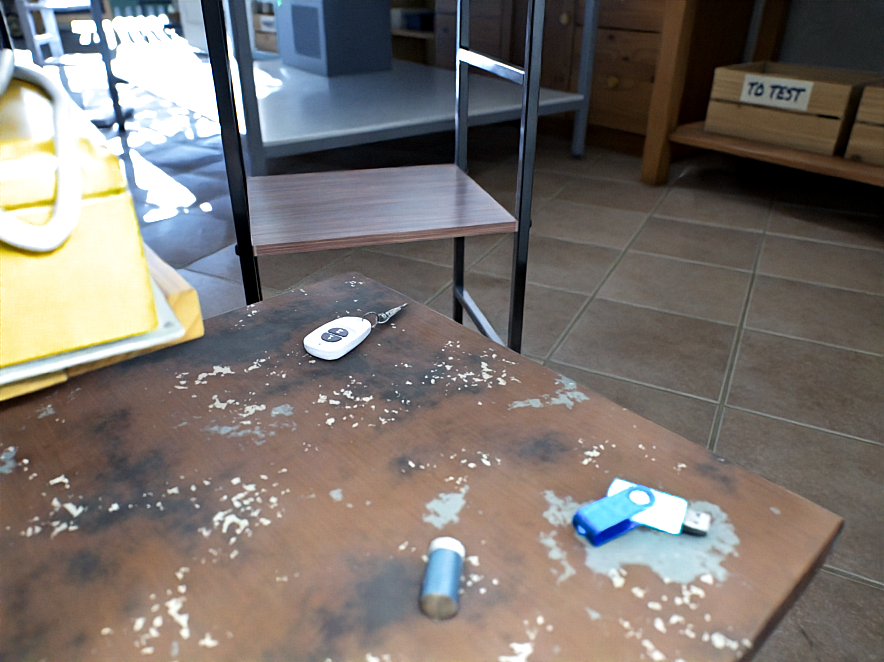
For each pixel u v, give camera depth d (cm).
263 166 176.8
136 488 37.0
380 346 50.8
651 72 232.5
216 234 178.9
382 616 29.9
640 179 223.3
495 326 134.7
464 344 51.2
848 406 111.1
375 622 29.6
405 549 33.3
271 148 176.2
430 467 38.7
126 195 27.1
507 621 29.7
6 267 25.7
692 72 233.8
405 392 45.4
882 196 212.6
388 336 52.2
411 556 32.9
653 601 30.7
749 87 200.5
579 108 239.8
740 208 201.0
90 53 522.1
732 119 207.4
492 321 136.6
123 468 38.4
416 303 57.3
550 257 166.5
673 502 34.9
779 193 214.5
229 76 64.7
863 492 93.0
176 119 307.8
